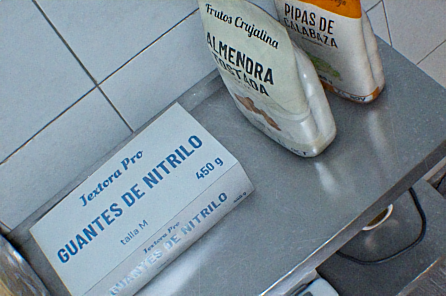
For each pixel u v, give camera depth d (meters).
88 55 0.731
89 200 0.755
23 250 0.828
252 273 0.721
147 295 0.744
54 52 0.702
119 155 0.775
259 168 0.788
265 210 0.757
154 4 0.741
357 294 0.991
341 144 0.772
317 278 0.919
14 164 0.764
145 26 0.753
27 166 0.778
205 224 0.753
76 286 0.701
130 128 0.841
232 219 0.764
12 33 0.656
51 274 0.797
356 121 0.782
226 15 0.678
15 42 0.665
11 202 0.797
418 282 0.993
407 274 0.983
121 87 0.789
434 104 0.761
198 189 0.719
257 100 0.724
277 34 0.632
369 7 0.964
